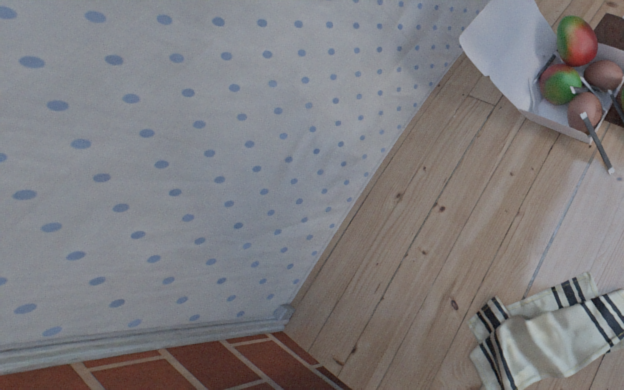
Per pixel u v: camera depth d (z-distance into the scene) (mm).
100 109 200
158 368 303
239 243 334
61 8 168
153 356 313
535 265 457
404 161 527
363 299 430
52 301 201
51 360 199
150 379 287
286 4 303
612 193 502
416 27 492
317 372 445
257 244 356
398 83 503
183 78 243
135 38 206
